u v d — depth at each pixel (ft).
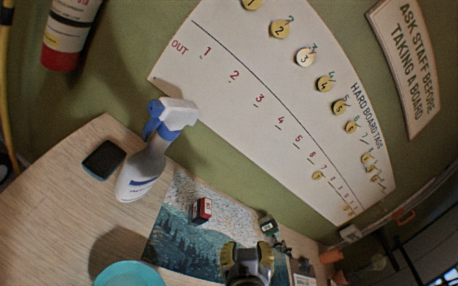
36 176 0.540
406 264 2.724
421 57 0.824
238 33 0.918
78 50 0.802
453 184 2.068
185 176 1.542
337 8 0.790
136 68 1.071
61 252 0.459
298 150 1.431
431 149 1.443
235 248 0.754
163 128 0.701
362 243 3.140
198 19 0.862
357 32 0.866
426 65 0.850
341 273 2.001
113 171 0.952
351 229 2.225
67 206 0.623
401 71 0.946
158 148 0.766
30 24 0.632
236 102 1.195
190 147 1.487
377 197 1.906
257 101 1.187
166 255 0.900
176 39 0.932
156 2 0.805
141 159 0.771
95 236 0.658
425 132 1.297
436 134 1.296
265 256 0.628
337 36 0.909
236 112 1.241
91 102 1.208
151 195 1.136
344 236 2.264
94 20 0.804
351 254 3.602
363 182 1.697
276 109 1.219
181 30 0.899
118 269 0.597
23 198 0.422
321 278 1.919
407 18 0.672
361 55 0.961
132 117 1.311
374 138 1.333
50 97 1.129
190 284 0.858
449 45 0.663
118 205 0.889
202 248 1.131
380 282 3.002
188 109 0.670
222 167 1.616
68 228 0.562
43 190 0.544
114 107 1.249
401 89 1.038
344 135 1.328
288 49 0.964
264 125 1.299
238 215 1.710
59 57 0.690
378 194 1.864
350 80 1.046
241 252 0.499
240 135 1.355
